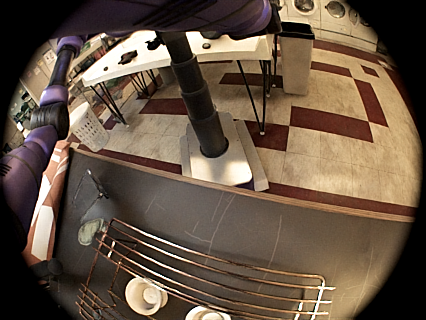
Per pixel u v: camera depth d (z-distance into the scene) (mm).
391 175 1080
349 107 1595
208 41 1158
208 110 992
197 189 428
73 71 4830
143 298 277
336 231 298
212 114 1026
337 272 251
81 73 5446
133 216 424
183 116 2031
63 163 584
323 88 1835
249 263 313
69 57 428
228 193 405
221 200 400
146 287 290
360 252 255
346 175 1232
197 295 295
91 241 405
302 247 303
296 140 1528
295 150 1476
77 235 424
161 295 259
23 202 177
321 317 208
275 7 237
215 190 416
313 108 1691
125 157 1897
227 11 98
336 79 1894
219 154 1265
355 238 275
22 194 179
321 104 1699
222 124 1426
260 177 1230
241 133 1478
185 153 1493
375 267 221
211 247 347
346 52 2298
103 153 2046
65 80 426
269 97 1909
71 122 1658
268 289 275
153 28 93
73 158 633
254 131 1685
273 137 1601
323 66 2104
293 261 293
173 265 339
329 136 1467
